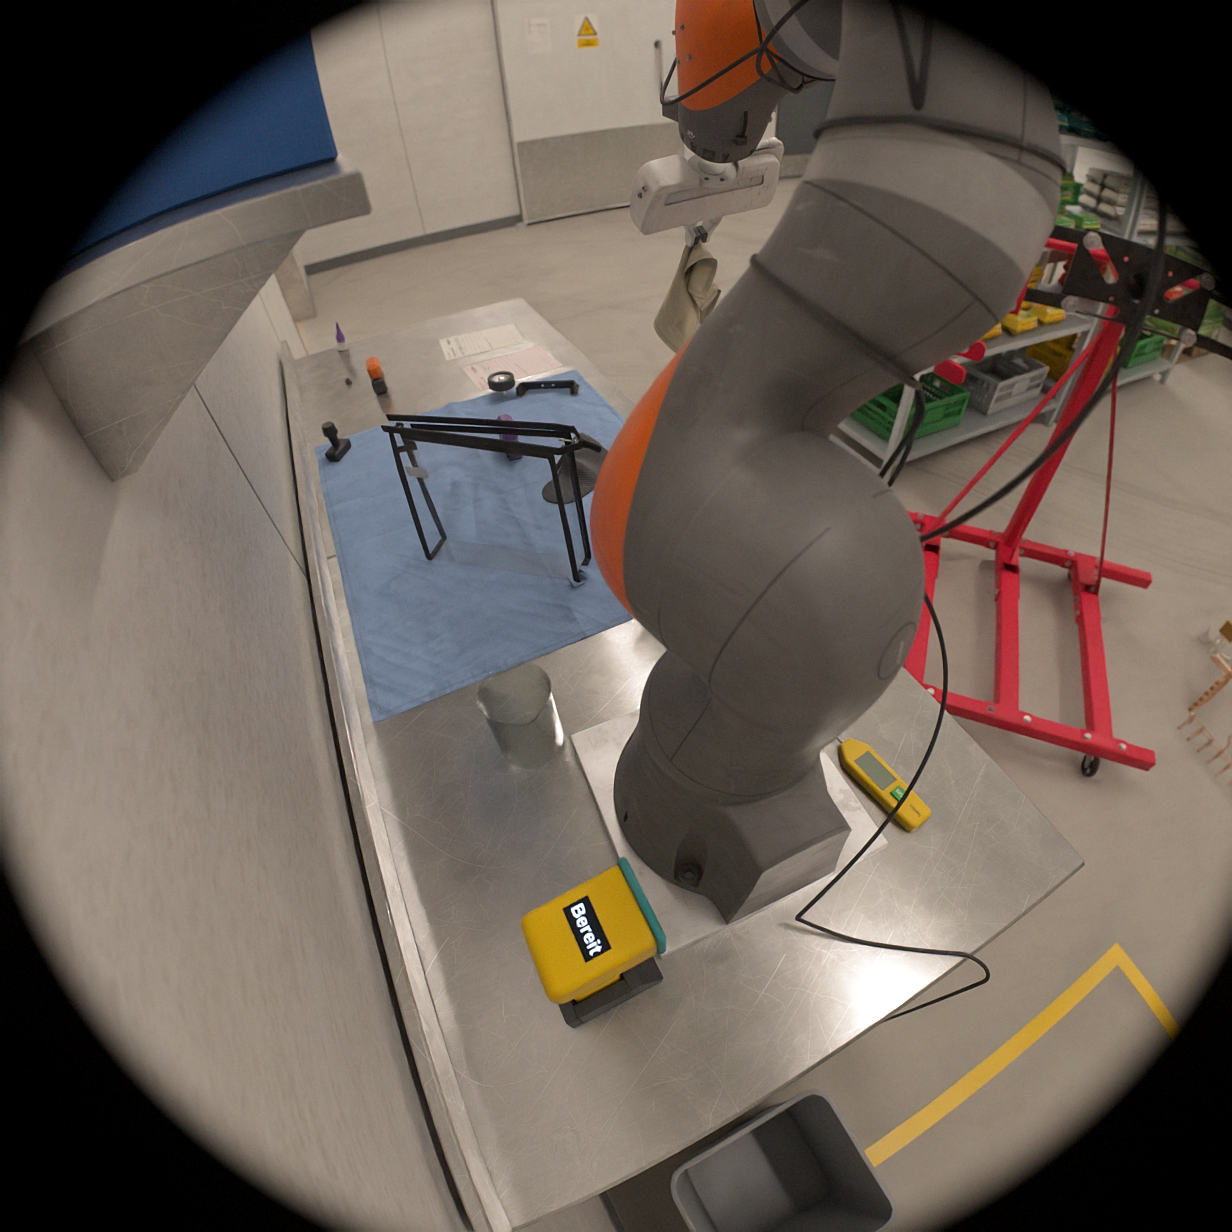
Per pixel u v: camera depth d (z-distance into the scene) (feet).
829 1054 1.656
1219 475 8.213
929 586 6.297
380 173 15.235
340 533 3.365
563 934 1.409
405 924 1.900
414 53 13.406
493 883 2.050
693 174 2.134
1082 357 4.960
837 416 1.227
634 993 1.741
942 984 4.185
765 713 1.179
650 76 16.037
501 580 3.043
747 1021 1.732
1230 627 5.711
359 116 13.972
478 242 16.922
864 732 2.373
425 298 13.932
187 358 1.199
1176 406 9.602
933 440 8.073
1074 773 5.226
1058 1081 3.622
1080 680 5.897
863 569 0.997
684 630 1.136
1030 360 8.594
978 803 2.145
